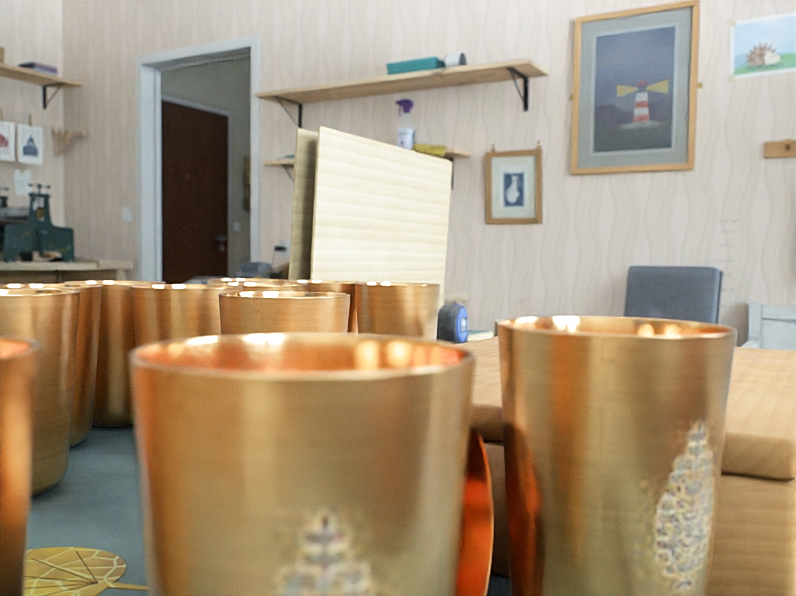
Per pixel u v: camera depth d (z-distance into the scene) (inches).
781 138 109.55
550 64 126.05
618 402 8.87
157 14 170.40
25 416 6.67
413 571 6.02
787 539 10.74
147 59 171.84
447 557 6.42
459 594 11.67
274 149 155.44
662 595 9.17
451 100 135.27
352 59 145.25
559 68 125.33
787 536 10.74
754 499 10.93
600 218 122.93
